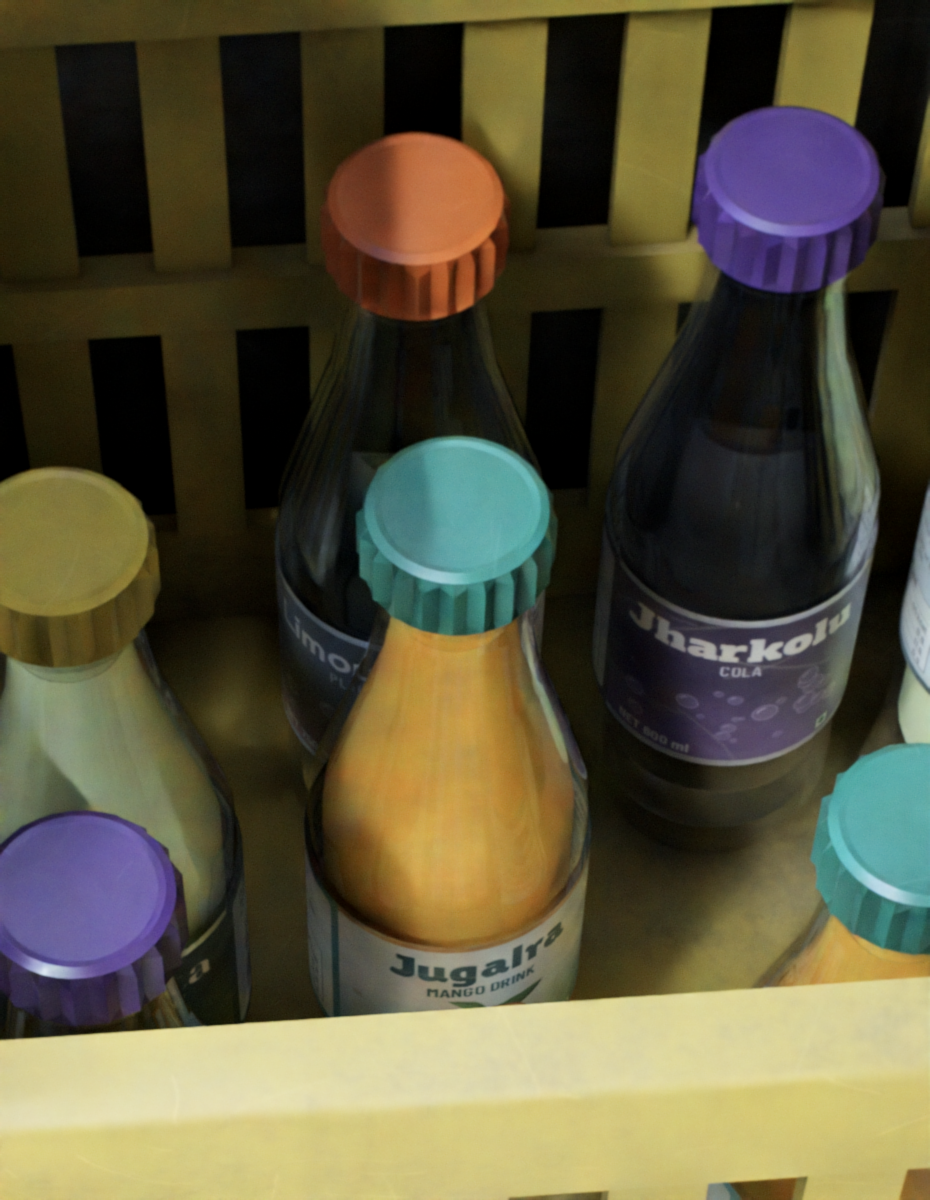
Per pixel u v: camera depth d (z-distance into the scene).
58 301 0.733
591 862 0.810
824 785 0.820
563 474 0.854
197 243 0.725
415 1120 0.517
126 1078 0.516
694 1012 0.521
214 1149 0.520
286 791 0.820
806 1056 0.517
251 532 0.816
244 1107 0.513
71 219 0.716
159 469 0.840
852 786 0.578
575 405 0.831
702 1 0.668
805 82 0.698
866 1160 0.541
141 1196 0.532
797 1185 0.568
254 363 0.808
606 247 0.736
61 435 0.777
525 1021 0.520
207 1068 0.517
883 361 0.778
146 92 0.686
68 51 0.717
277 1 0.659
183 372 0.761
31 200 0.710
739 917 0.803
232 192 0.758
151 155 0.702
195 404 0.771
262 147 0.746
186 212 0.717
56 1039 0.519
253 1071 0.516
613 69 0.734
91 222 0.762
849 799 0.576
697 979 0.795
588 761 0.824
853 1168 0.543
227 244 0.726
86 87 0.726
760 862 0.810
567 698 0.833
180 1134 0.515
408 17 0.666
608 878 0.808
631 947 0.799
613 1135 0.527
